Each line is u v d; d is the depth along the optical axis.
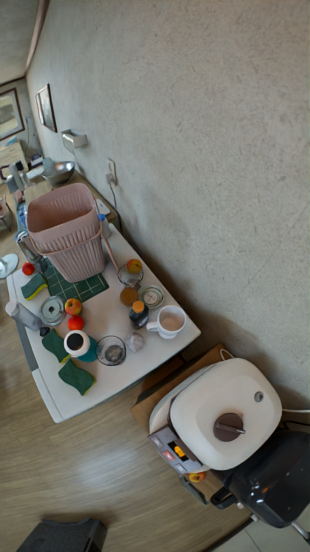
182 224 0.540
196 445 0.293
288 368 0.398
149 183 0.570
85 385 0.472
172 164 0.432
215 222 0.420
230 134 0.256
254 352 0.517
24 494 0.547
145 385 1.248
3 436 0.857
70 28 0.239
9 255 1.838
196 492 0.741
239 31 0.079
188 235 0.543
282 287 0.333
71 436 0.990
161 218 0.624
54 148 1.754
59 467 0.814
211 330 0.710
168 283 0.857
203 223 0.459
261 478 0.203
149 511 0.631
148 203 0.645
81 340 0.442
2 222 2.127
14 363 1.246
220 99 0.218
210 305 0.628
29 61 0.869
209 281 0.566
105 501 0.672
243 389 0.354
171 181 0.474
